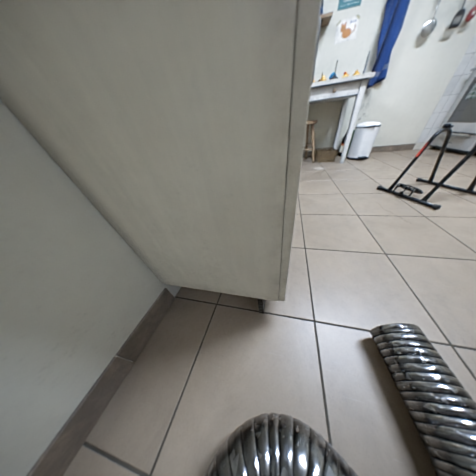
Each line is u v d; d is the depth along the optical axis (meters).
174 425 0.309
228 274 0.361
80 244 0.284
